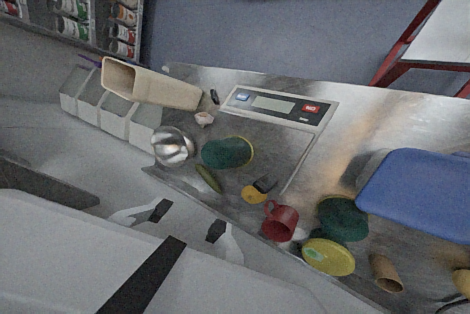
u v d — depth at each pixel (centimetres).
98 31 172.2
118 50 161.2
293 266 42.6
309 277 40.6
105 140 97.4
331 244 34.9
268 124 35.6
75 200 41.5
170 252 7.9
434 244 33.0
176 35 160.4
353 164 36.7
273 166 37.2
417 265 35.1
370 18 92.2
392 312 34.4
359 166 36.2
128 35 160.5
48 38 149.1
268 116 37.5
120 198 52.0
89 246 6.8
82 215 8.0
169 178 66.6
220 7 132.7
